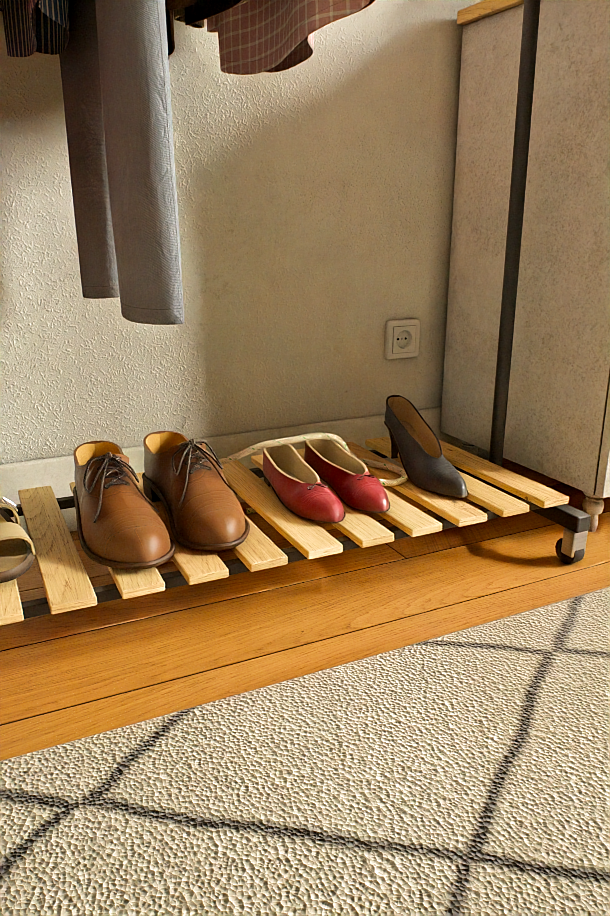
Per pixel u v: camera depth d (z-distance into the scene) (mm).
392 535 995
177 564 920
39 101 1105
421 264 1483
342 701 833
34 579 1129
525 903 581
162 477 1059
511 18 1241
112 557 892
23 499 1121
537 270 1269
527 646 939
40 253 1166
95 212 979
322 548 952
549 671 886
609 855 625
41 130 1117
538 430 1321
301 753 751
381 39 1313
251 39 1013
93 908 577
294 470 1193
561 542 1176
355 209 1385
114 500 934
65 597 828
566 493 1482
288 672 896
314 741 768
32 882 600
